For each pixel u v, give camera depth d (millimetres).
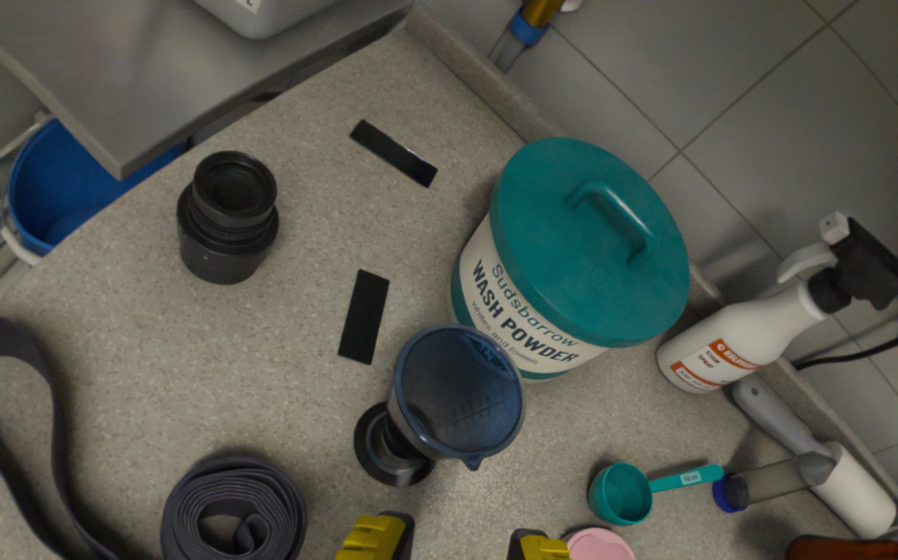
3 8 424
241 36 518
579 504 515
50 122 802
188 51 490
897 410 658
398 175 543
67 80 430
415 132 567
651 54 551
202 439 403
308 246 482
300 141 509
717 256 656
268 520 356
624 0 527
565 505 509
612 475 528
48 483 353
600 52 574
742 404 607
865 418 689
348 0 588
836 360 619
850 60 447
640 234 428
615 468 521
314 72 768
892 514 622
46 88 420
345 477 436
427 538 448
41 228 965
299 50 540
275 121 505
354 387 460
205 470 355
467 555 457
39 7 437
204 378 416
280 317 453
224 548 388
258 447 417
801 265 460
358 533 214
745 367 557
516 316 446
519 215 419
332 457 436
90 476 366
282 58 529
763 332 522
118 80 452
